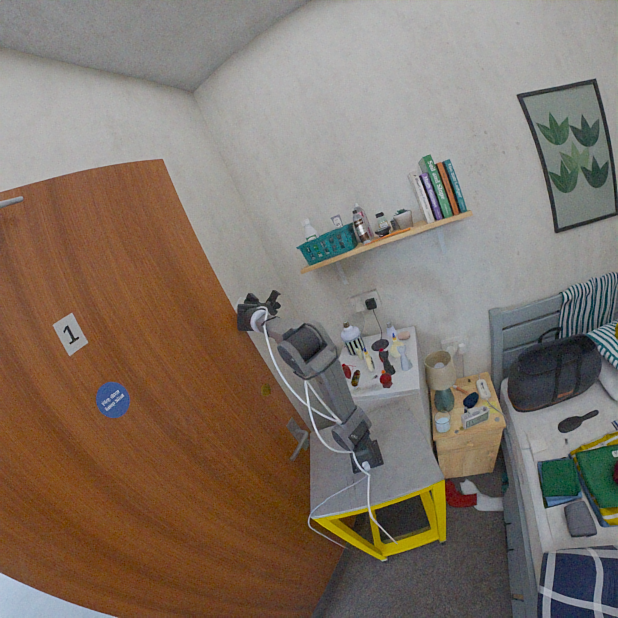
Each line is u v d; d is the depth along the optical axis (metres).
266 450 0.634
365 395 0.813
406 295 1.044
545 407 0.650
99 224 0.361
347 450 0.510
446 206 0.678
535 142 0.504
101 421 0.302
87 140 0.401
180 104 0.784
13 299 0.193
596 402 0.464
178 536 0.325
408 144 0.744
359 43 0.566
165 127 0.703
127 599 0.153
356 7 0.460
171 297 0.503
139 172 0.448
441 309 1.008
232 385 0.600
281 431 0.706
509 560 0.398
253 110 0.857
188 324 0.530
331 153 0.865
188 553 0.318
